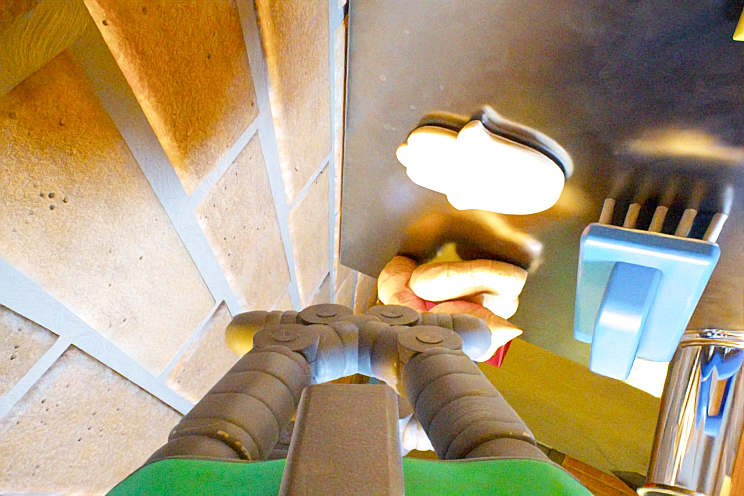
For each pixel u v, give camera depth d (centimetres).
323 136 35.6
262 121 27.7
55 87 15.7
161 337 29.1
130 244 22.3
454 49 28.4
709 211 31.2
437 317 17.4
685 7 22.7
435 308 44.0
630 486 363.2
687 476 37.4
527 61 27.3
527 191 34.0
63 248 19.0
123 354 26.8
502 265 43.3
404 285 47.6
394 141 36.7
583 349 52.7
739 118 25.8
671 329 35.6
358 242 52.5
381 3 28.0
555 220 37.1
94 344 24.0
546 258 41.5
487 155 32.6
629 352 33.1
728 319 39.3
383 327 16.4
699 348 41.7
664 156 29.1
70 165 17.4
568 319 48.6
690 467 37.6
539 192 33.6
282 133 29.8
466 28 27.2
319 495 6.6
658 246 29.8
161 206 23.0
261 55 24.7
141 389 30.4
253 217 32.1
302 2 25.1
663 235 30.1
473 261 43.9
